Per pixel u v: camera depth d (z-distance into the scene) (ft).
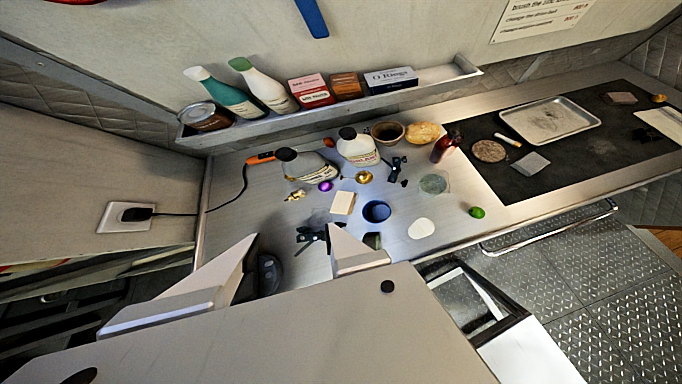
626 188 1.829
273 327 0.209
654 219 3.512
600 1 1.723
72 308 3.114
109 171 1.446
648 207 3.519
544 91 2.692
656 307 3.341
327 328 0.211
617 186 1.887
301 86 1.368
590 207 4.330
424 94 1.654
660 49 2.620
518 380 1.430
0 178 1.026
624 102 2.431
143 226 1.470
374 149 1.751
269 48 1.261
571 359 3.034
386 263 0.340
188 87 1.348
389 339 0.202
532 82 2.810
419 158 2.150
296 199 1.879
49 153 1.217
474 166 2.058
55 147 1.251
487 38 1.741
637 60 2.861
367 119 2.512
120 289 3.683
